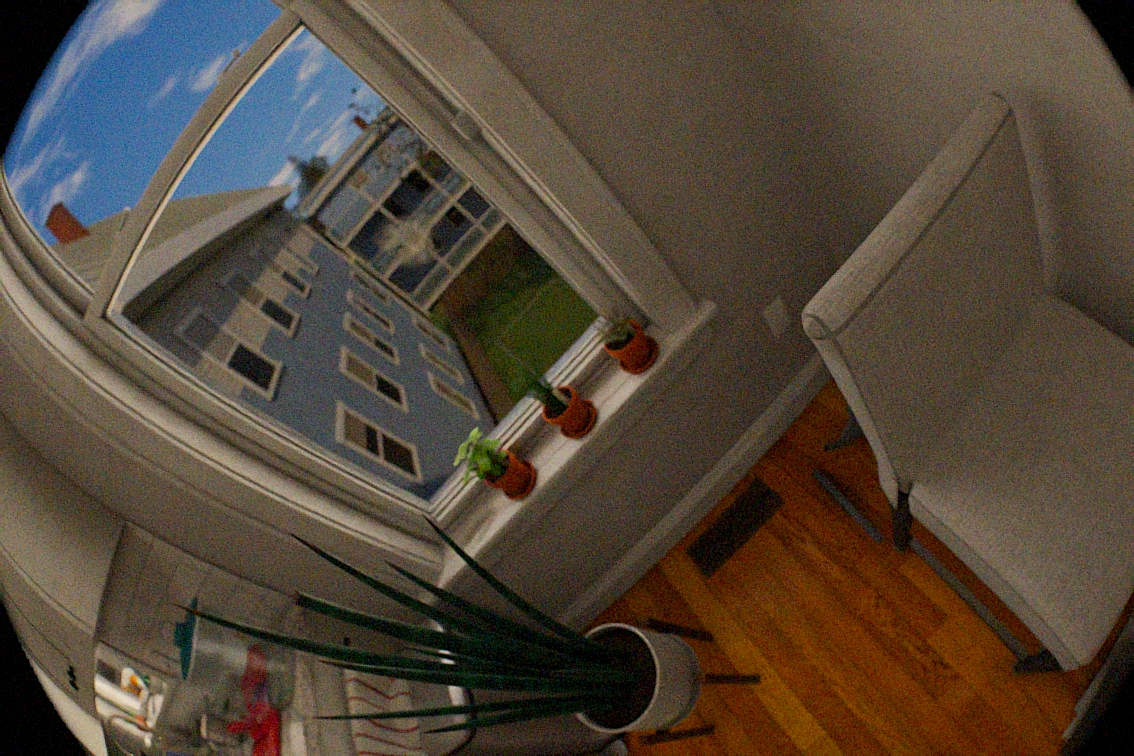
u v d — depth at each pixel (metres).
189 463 0.686
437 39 0.577
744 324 1.139
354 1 0.505
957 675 0.732
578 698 0.755
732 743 0.979
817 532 1.181
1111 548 0.289
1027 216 0.430
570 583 1.335
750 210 0.986
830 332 0.407
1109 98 0.191
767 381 1.285
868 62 0.574
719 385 1.201
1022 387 0.488
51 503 0.476
